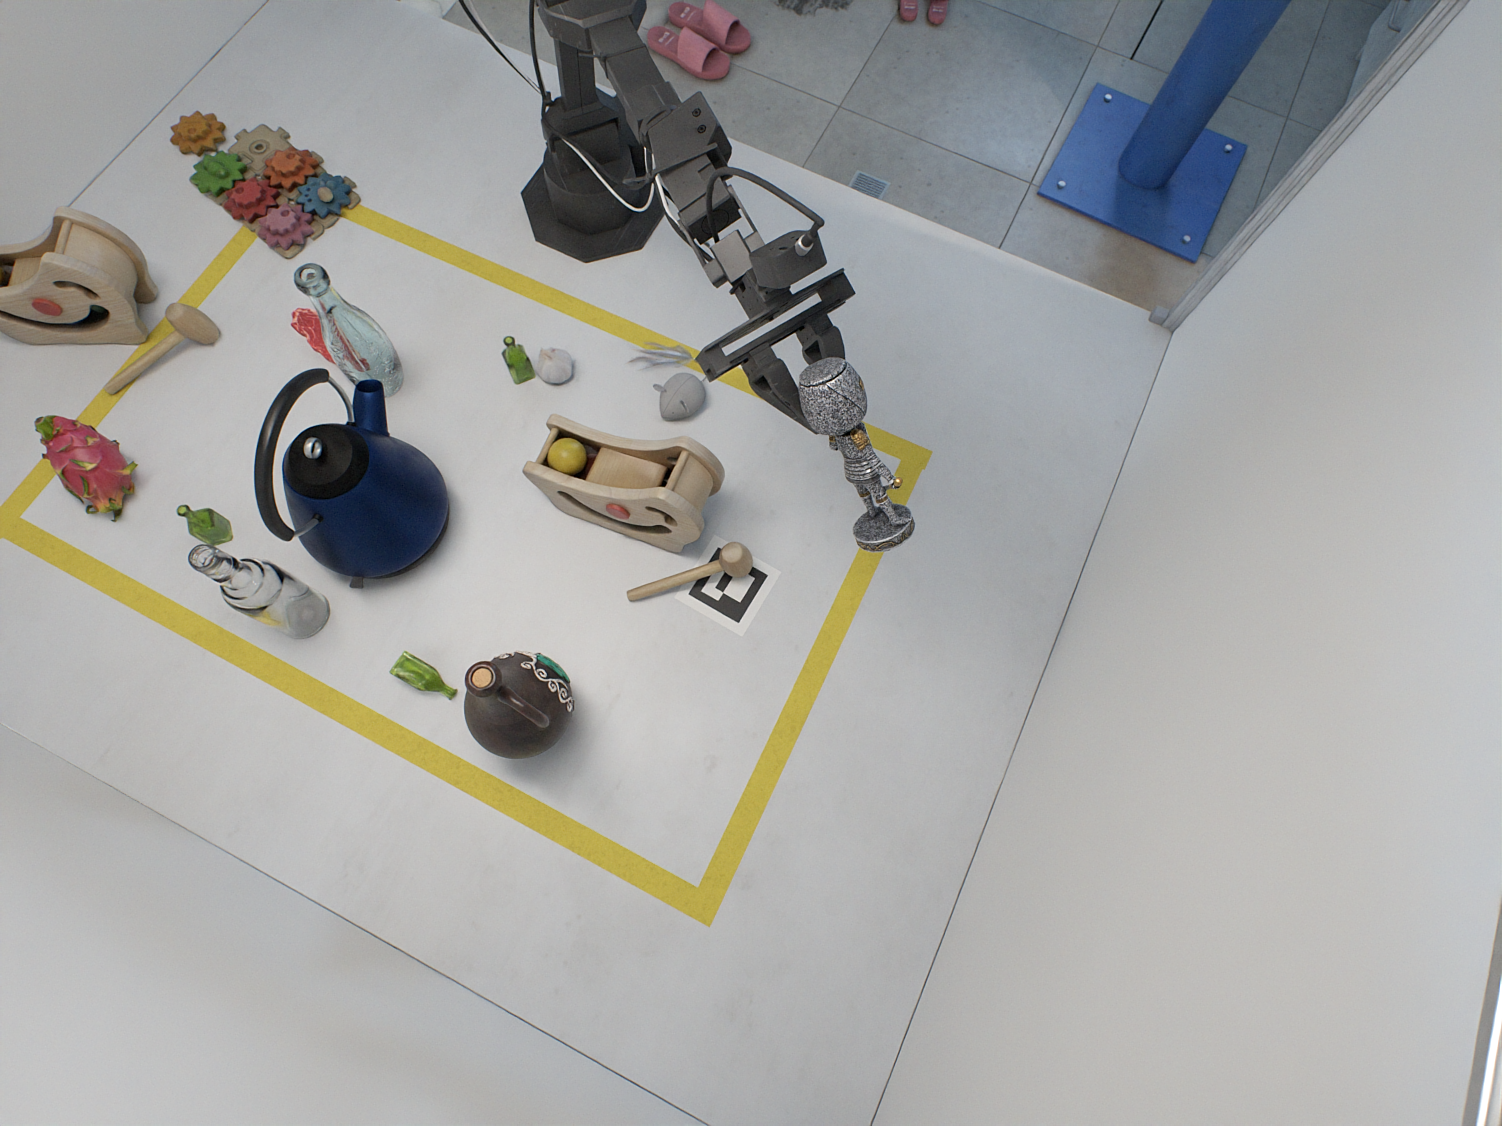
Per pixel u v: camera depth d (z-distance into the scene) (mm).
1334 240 760
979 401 1132
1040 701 972
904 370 1144
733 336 708
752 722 983
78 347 1115
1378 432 537
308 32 1307
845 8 2518
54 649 984
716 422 1109
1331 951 374
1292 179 917
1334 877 393
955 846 945
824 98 2402
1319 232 806
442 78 1286
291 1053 560
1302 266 808
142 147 1225
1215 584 665
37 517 1036
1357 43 2542
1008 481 1095
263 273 1162
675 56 2404
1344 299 680
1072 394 1141
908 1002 893
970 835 950
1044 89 2440
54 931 557
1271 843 449
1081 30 2522
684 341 1148
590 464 998
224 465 1067
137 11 1157
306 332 1122
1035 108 2416
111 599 1006
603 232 1191
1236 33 1881
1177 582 742
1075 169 2330
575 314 1156
